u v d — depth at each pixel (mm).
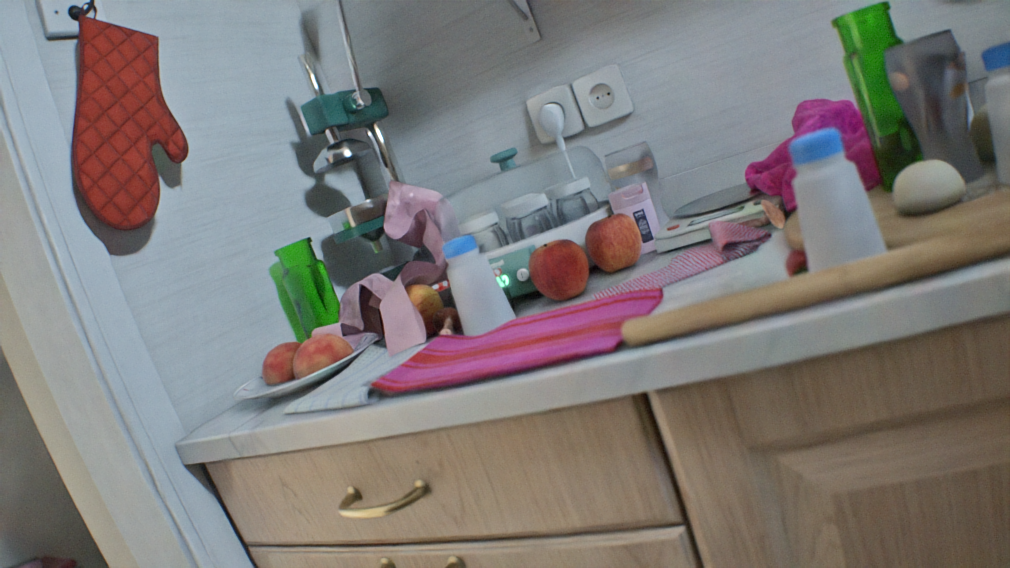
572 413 582
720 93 985
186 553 819
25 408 2412
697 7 959
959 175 505
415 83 1198
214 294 962
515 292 881
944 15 812
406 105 1220
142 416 803
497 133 1161
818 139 455
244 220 1040
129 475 815
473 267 770
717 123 1001
